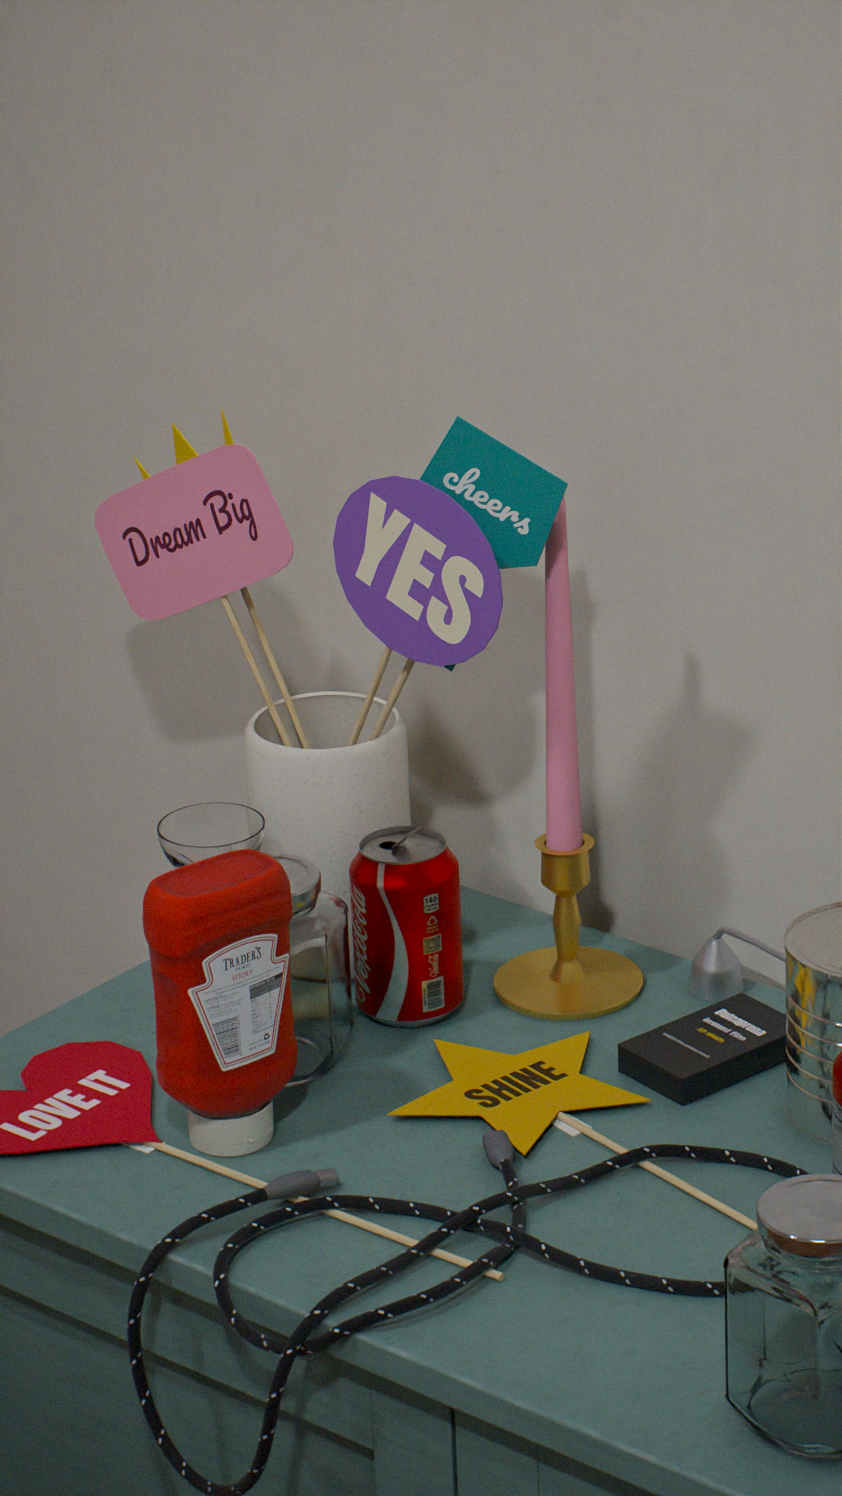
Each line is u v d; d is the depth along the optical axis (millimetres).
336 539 2301
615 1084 2276
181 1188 2175
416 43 2366
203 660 2653
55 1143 2213
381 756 2364
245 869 2175
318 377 2504
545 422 2393
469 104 2355
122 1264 2136
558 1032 2339
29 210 2627
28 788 2812
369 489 2272
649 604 2385
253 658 2406
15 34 2584
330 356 2491
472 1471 2023
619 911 2479
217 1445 2165
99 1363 2210
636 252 2308
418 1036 2338
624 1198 2154
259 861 2185
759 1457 1916
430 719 2534
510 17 2314
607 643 2416
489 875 2543
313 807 2359
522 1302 2055
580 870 2354
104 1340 2200
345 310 2471
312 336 2496
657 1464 1917
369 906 2318
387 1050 2322
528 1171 2184
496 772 2510
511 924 2477
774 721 2350
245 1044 2186
